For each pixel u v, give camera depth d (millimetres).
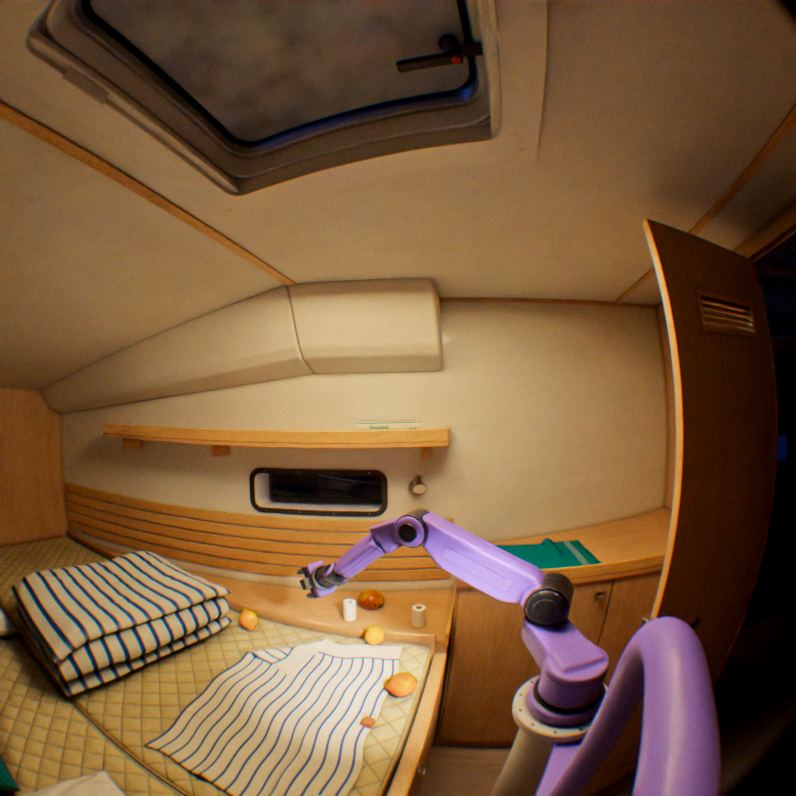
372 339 1216
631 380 1232
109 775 189
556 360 1280
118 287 861
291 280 1148
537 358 1289
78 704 352
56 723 252
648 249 761
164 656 655
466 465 1264
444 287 1227
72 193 484
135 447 1348
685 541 439
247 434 1203
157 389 1343
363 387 1337
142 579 829
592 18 192
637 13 151
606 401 1235
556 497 1208
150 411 1408
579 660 294
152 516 1338
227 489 1332
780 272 581
